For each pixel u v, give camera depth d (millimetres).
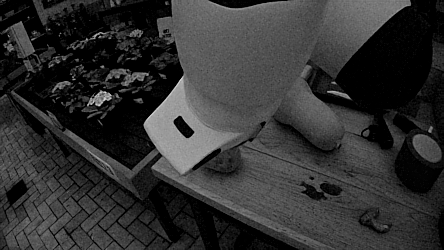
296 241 331
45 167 2209
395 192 310
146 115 1034
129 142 910
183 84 214
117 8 4552
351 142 435
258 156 489
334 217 332
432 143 277
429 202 256
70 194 1825
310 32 85
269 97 133
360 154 404
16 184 2122
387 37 96
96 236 1459
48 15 5887
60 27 6176
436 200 249
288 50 92
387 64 102
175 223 1408
